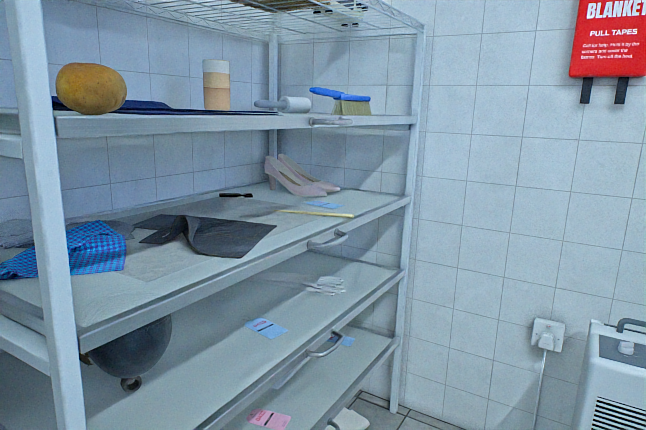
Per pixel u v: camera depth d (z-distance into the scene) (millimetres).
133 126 561
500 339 1502
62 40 1067
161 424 1114
